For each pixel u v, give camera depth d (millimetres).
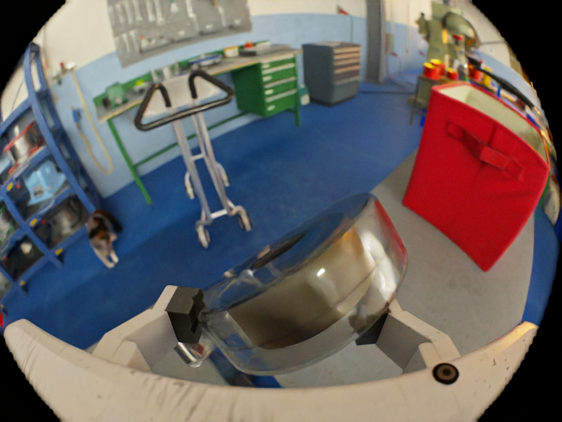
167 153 2350
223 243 1525
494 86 3703
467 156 308
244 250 1468
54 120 1333
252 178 1981
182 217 1743
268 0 1993
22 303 1201
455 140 317
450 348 51
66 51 1105
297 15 2324
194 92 848
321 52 2480
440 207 410
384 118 2630
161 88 773
